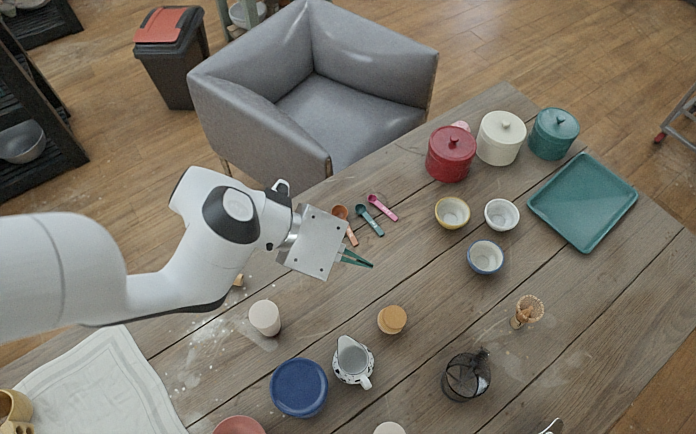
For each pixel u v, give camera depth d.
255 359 0.925
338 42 1.739
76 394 0.867
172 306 0.561
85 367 0.898
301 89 1.836
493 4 3.084
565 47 2.831
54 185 2.138
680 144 2.376
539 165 1.231
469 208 1.093
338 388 0.897
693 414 1.590
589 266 1.059
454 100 2.509
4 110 1.789
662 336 0.959
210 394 0.881
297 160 1.426
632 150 2.339
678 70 2.747
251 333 0.956
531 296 0.917
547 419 0.863
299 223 0.709
